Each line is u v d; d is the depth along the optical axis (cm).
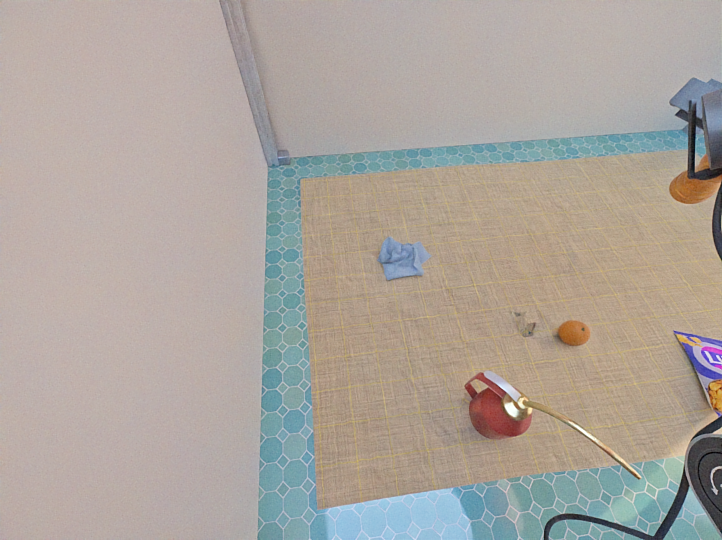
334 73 71.3
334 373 59.0
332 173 85.9
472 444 53.5
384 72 72.5
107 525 19.5
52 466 16.3
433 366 59.9
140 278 25.3
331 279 69.1
